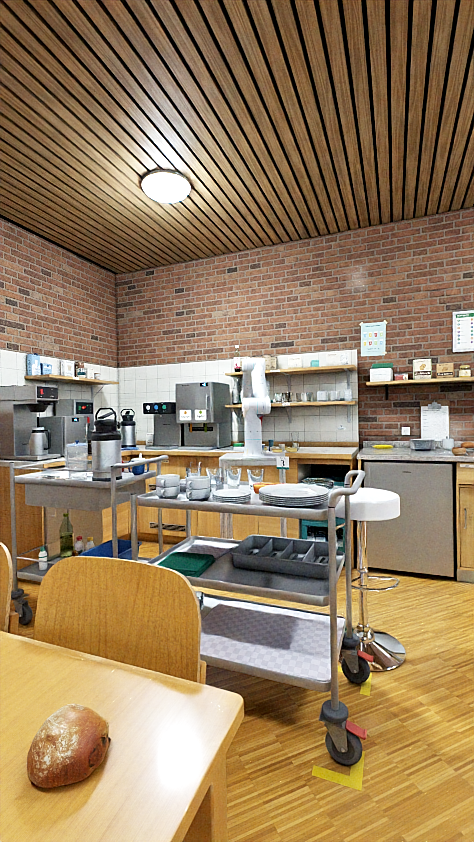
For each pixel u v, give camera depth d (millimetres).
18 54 1832
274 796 1259
